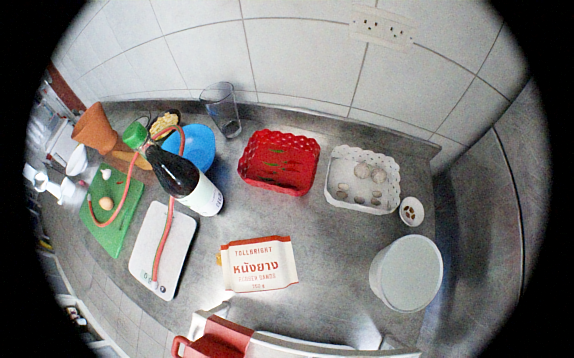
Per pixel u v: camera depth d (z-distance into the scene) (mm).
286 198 404
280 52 321
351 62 298
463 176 317
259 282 284
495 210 189
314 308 288
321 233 363
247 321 275
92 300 742
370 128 417
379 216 373
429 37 186
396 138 413
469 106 250
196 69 398
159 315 262
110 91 540
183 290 301
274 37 291
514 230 126
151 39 305
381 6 179
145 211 391
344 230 363
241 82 418
